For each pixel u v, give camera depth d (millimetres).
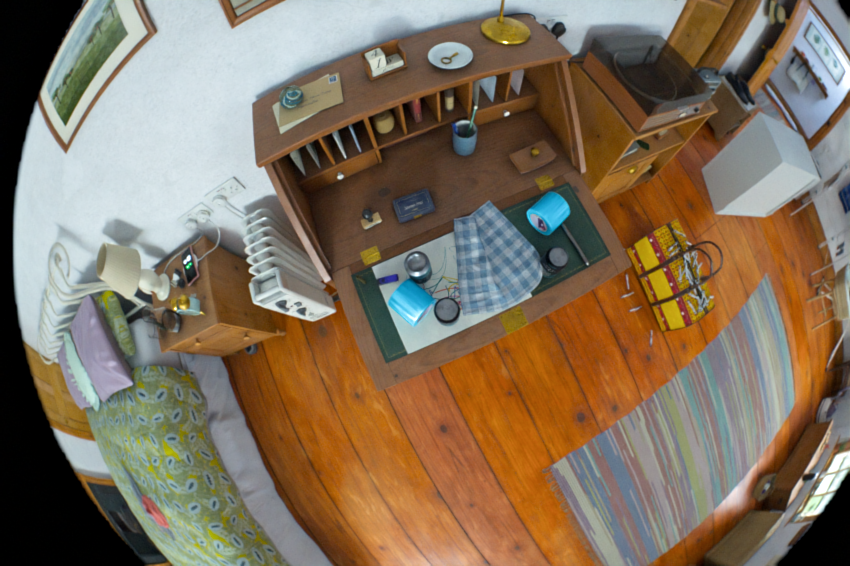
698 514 1071
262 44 560
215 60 509
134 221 701
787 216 1794
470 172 920
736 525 890
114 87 303
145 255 870
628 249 1624
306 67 701
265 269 986
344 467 1280
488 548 1133
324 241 849
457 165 927
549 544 1130
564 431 1364
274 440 1295
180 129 598
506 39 719
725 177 1603
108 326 628
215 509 627
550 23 886
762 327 1493
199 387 1052
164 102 489
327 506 1189
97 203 491
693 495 1145
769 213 1701
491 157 937
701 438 1288
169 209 800
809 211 1782
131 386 673
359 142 859
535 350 1495
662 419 1353
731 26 1153
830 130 1088
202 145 702
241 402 1346
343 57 735
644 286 1571
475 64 699
